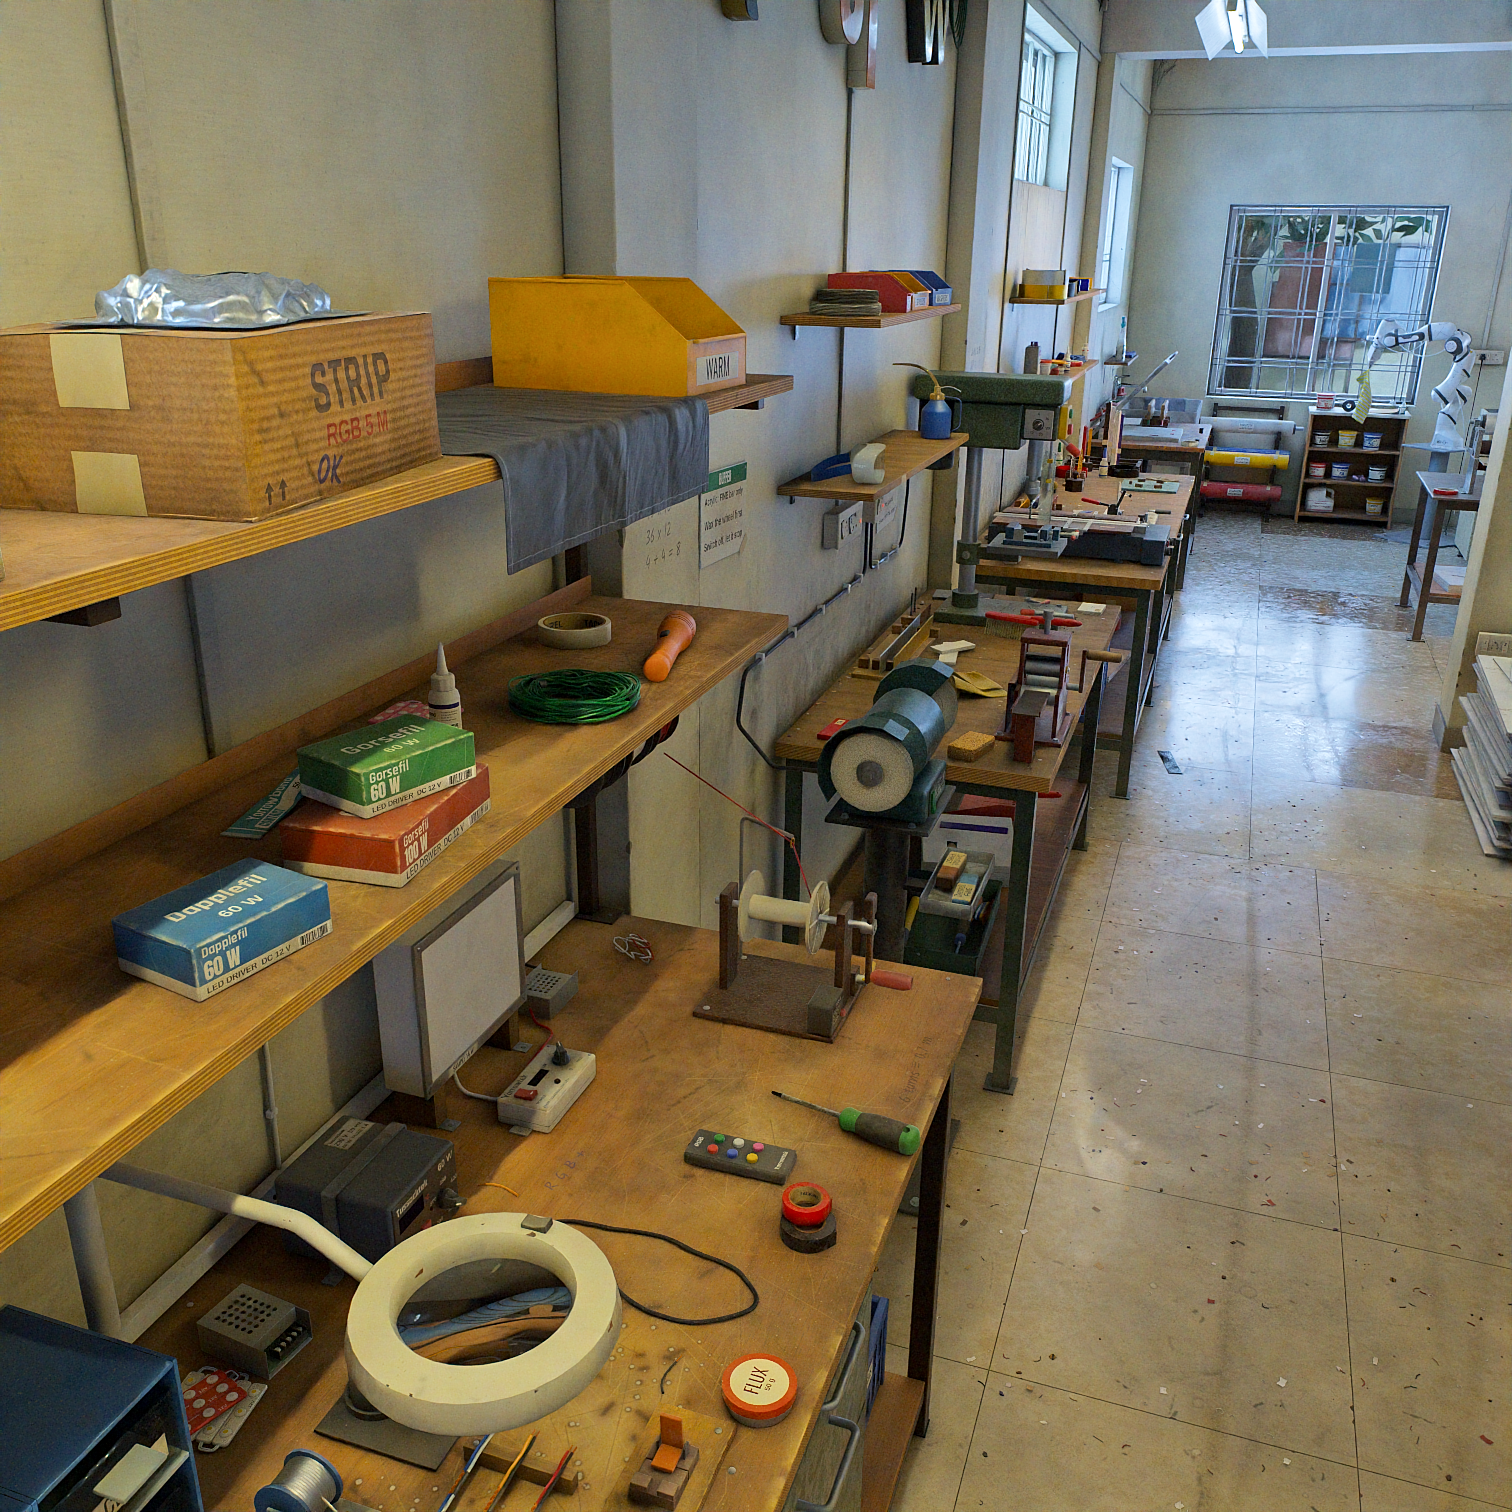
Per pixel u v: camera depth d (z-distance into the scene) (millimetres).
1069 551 4849
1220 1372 2400
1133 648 4680
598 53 1763
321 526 897
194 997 925
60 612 704
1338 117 9060
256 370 827
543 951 2040
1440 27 6189
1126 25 6594
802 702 3258
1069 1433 2274
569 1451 1179
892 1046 1812
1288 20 6371
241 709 1369
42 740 1139
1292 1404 2336
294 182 1342
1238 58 9135
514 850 1963
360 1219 1367
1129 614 6360
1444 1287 2603
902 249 3591
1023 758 2938
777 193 2640
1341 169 9153
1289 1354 2441
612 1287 929
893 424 3744
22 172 1050
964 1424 2288
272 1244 1444
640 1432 1223
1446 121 8872
